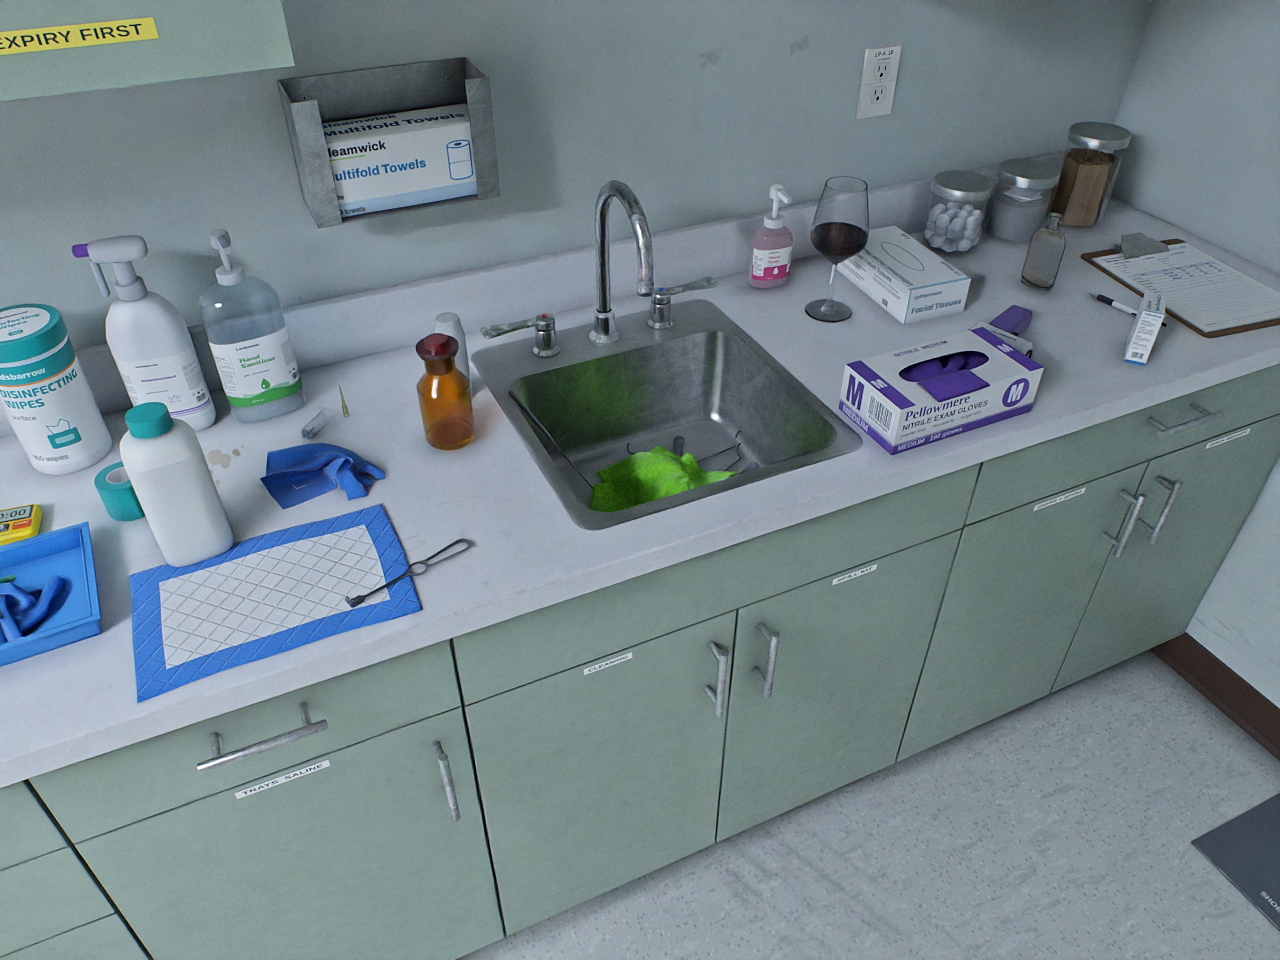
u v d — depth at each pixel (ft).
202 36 2.924
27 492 4.038
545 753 4.381
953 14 5.327
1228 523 6.148
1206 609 6.741
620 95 4.761
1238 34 5.479
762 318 5.193
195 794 3.571
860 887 5.785
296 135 3.915
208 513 3.593
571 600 3.849
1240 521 6.211
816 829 6.086
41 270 4.094
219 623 3.448
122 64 2.877
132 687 3.229
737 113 5.102
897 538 4.604
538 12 4.361
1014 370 4.322
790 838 6.038
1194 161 5.926
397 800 4.113
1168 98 5.970
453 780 4.201
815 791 5.819
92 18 2.781
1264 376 5.234
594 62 4.607
